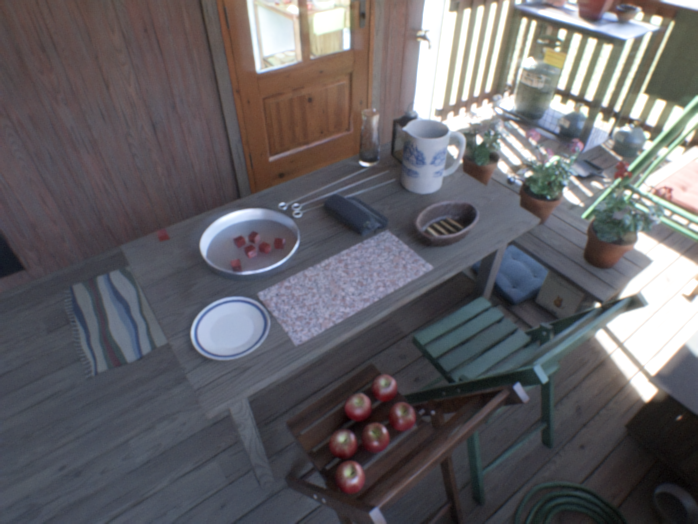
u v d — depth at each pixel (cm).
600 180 295.8
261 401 180.9
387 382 130.8
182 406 179.2
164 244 139.9
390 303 122.0
